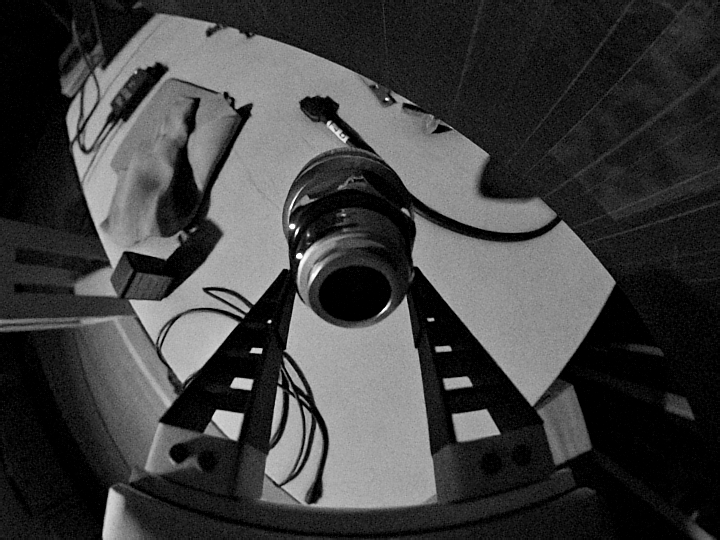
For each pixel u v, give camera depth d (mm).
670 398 264
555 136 67
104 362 1176
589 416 745
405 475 196
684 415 213
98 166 309
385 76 108
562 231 193
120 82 335
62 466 1174
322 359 218
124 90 289
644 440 431
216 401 58
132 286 197
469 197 210
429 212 214
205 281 243
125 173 278
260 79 259
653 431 356
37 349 1433
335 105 238
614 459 670
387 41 84
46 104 2181
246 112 256
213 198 251
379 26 78
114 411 1140
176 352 244
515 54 52
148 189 234
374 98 232
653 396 313
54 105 1989
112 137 310
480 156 211
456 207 211
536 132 73
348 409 210
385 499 196
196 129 261
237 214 244
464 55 67
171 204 239
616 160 52
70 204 1410
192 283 246
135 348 1125
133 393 1113
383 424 204
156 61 315
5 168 2154
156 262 229
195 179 245
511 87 65
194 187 247
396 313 212
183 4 135
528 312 193
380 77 111
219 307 238
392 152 224
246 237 239
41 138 1924
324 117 228
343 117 235
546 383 184
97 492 1175
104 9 246
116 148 302
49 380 1356
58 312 627
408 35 74
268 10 103
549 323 189
